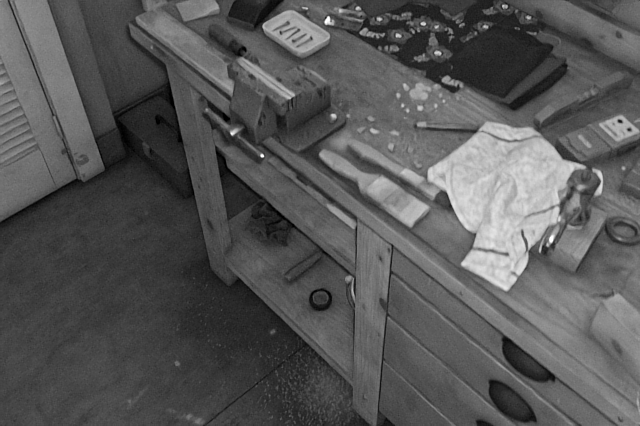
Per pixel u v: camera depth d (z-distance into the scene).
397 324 1.497
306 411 1.963
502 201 1.152
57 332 2.130
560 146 1.296
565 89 1.418
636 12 1.407
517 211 1.180
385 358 1.626
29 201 2.420
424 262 1.179
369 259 1.431
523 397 1.271
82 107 2.325
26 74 2.147
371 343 1.640
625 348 1.011
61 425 1.947
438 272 1.163
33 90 2.194
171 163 2.391
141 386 2.016
